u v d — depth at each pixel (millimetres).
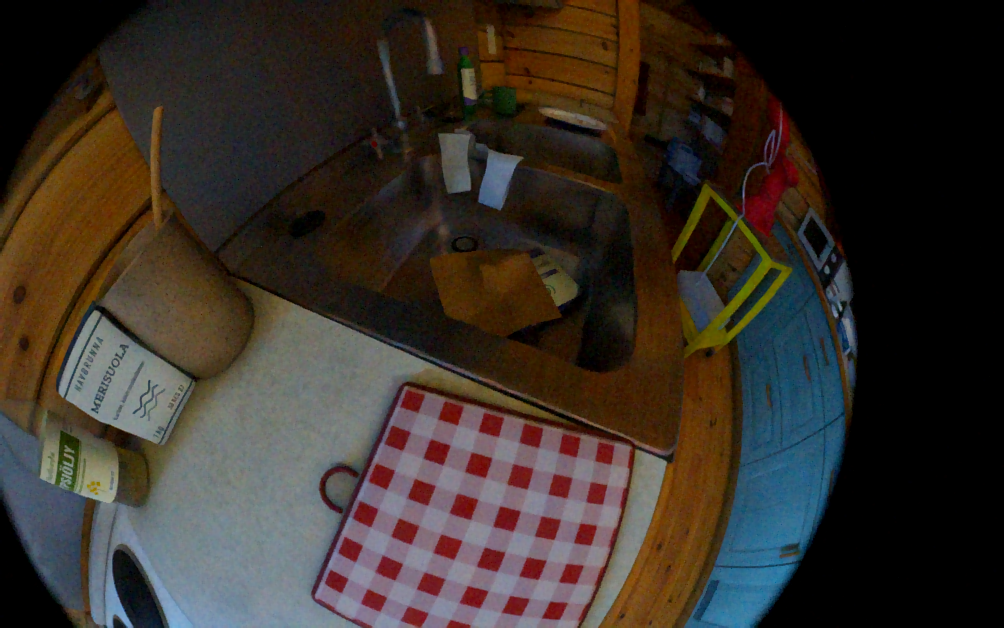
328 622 125
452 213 554
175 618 106
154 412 201
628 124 745
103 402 137
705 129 748
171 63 89
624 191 329
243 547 161
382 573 138
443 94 594
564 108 673
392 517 158
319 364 241
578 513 137
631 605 497
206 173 244
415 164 445
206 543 161
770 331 505
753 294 670
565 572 118
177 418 232
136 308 145
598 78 636
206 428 224
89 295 155
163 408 213
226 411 231
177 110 150
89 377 120
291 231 363
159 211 164
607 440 158
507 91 536
